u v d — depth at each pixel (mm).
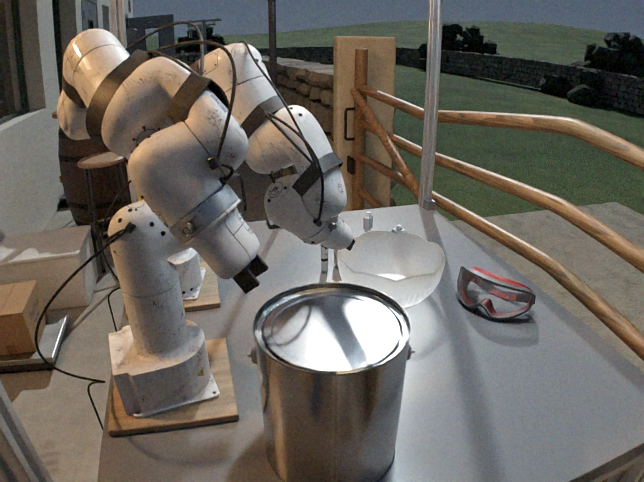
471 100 10510
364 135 2218
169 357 593
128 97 441
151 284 548
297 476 486
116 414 587
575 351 718
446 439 567
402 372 461
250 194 3948
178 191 420
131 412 589
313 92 2717
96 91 450
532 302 796
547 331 777
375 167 2039
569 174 4745
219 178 446
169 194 420
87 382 1759
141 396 576
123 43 966
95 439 1478
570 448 529
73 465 1354
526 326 795
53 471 1316
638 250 771
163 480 504
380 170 1987
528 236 3108
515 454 533
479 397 637
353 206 2378
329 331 478
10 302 1765
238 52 616
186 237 437
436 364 711
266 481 512
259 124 628
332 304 526
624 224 3317
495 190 4164
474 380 671
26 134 2991
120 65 461
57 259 2152
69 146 2781
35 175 3168
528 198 1077
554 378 661
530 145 6046
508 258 2799
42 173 3339
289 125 588
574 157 5507
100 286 2502
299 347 454
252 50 629
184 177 421
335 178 642
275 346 454
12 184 2691
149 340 580
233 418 601
